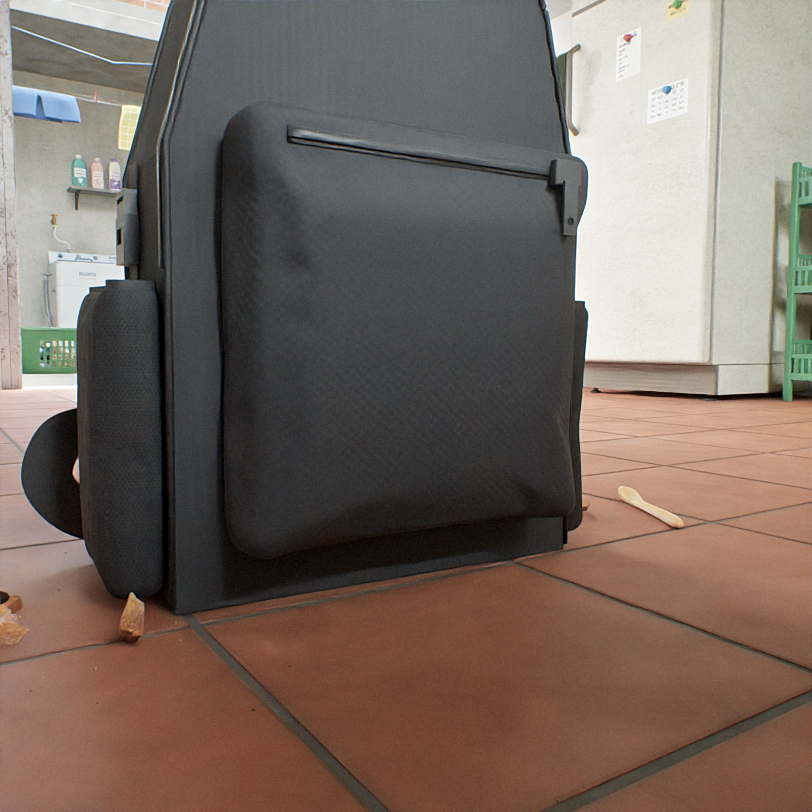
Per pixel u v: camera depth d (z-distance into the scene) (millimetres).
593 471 1015
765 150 2388
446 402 473
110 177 6174
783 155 2443
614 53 2511
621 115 2496
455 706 349
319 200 421
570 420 609
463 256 470
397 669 389
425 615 468
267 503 432
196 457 462
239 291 437
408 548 543
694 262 2284
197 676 380
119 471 456
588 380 2769
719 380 2335
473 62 534
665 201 2363
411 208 451
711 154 2243
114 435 454
